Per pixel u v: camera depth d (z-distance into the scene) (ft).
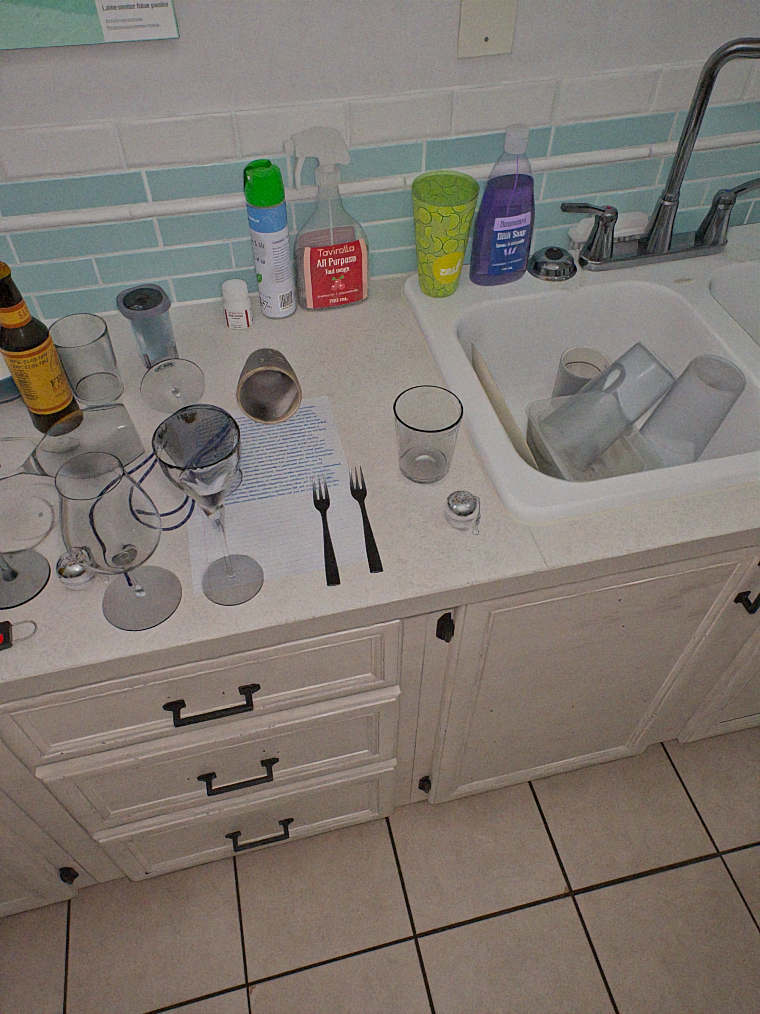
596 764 4.920
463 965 4.526
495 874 4.853
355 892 4.783
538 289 3.882
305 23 3.119
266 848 4.956
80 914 4.712
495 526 2.914
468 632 3.165
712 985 4.471
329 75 3.286
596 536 2.882
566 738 4.496
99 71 3.074
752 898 4.774
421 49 3.298
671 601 3.457
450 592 2.740
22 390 3.066
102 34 2.927
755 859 4.923
